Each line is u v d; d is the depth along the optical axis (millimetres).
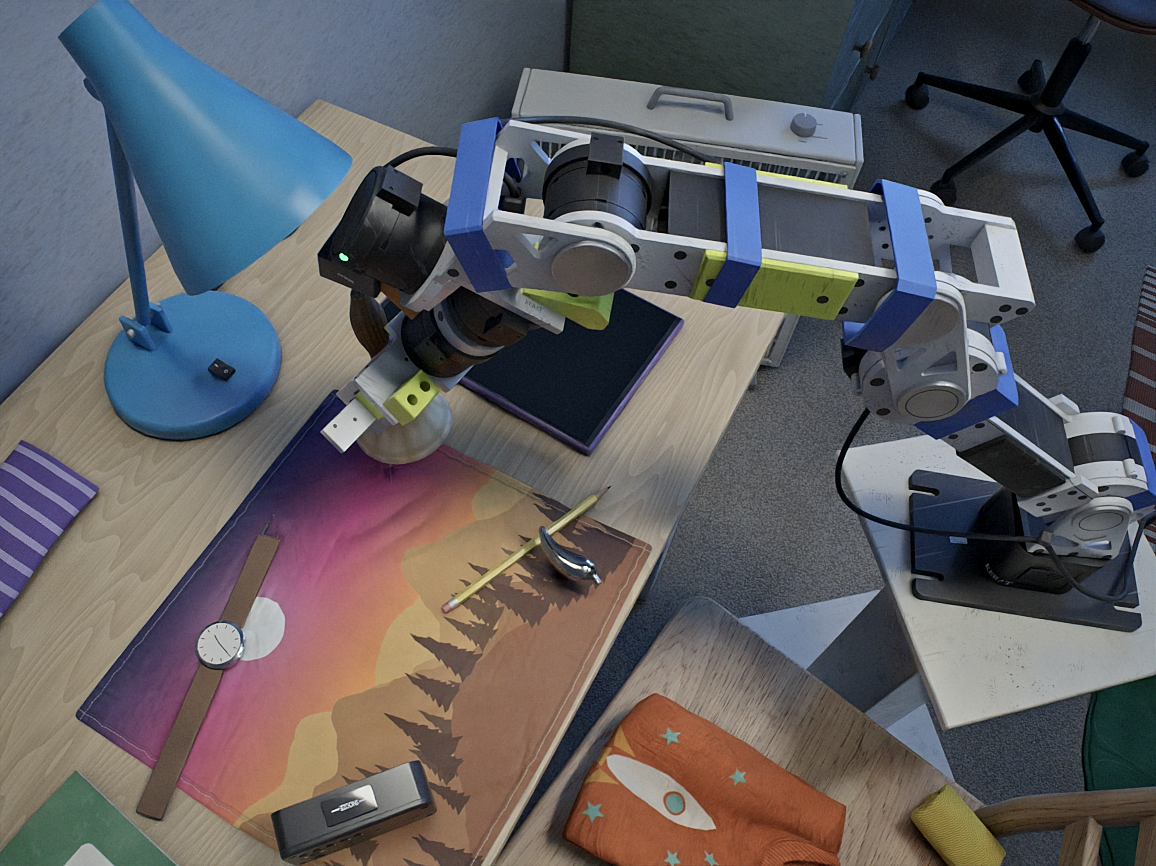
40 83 693
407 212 495
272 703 660
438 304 571
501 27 1360
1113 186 2102
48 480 737
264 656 678
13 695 652
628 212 469
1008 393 556
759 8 1356
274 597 703
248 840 611
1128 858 1306
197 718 647
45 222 760
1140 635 770
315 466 764
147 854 593
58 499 722
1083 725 1425
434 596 710
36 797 616
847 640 1099
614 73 1588
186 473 756
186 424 760
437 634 694
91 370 806
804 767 934
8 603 678
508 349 821
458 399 806
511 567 725
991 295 477
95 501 738
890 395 555
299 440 777
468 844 617
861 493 832
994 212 2029
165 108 472
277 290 862
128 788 624
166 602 696
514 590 715
